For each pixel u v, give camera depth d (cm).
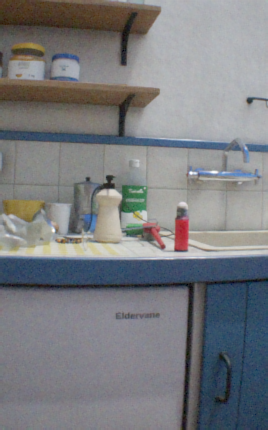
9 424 77.8
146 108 152.2
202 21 159.0
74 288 83.1
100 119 148.5
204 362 85.8
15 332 79.6
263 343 88.8
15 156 140.5
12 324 79.6
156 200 149.9
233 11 162.2
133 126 150.9
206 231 151.2
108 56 150.4
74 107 146.8
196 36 158.0
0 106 141.4
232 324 87.5
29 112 143.4
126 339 84.2
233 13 162.1
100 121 148.5
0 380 78.2
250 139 160.2
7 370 78.7
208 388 85.6
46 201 141.9
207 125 156.8
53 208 127.8
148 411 84.2
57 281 79.5
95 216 133.1
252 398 87.7
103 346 83.2
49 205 128.5
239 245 141.9
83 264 80.7
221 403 86.0
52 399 80.2
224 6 161.5
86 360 82.2
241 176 149.9
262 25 164.6
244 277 87.5
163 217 150.1
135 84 151.9
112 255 86.2
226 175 148.7
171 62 155.2
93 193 132.1
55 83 124.0
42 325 80.9
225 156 149.5
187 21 157.6
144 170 149.6
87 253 87.2
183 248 93.6
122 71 151.1
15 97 137.2
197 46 157.8
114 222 107.8
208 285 86.9
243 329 88.0
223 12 161.2
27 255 80.9
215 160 155.4
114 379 83.2
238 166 157.2
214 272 86.2
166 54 155.0
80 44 148.5
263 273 88.5
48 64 145.7
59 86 124.2
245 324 88.3
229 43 160.8
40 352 80.4
